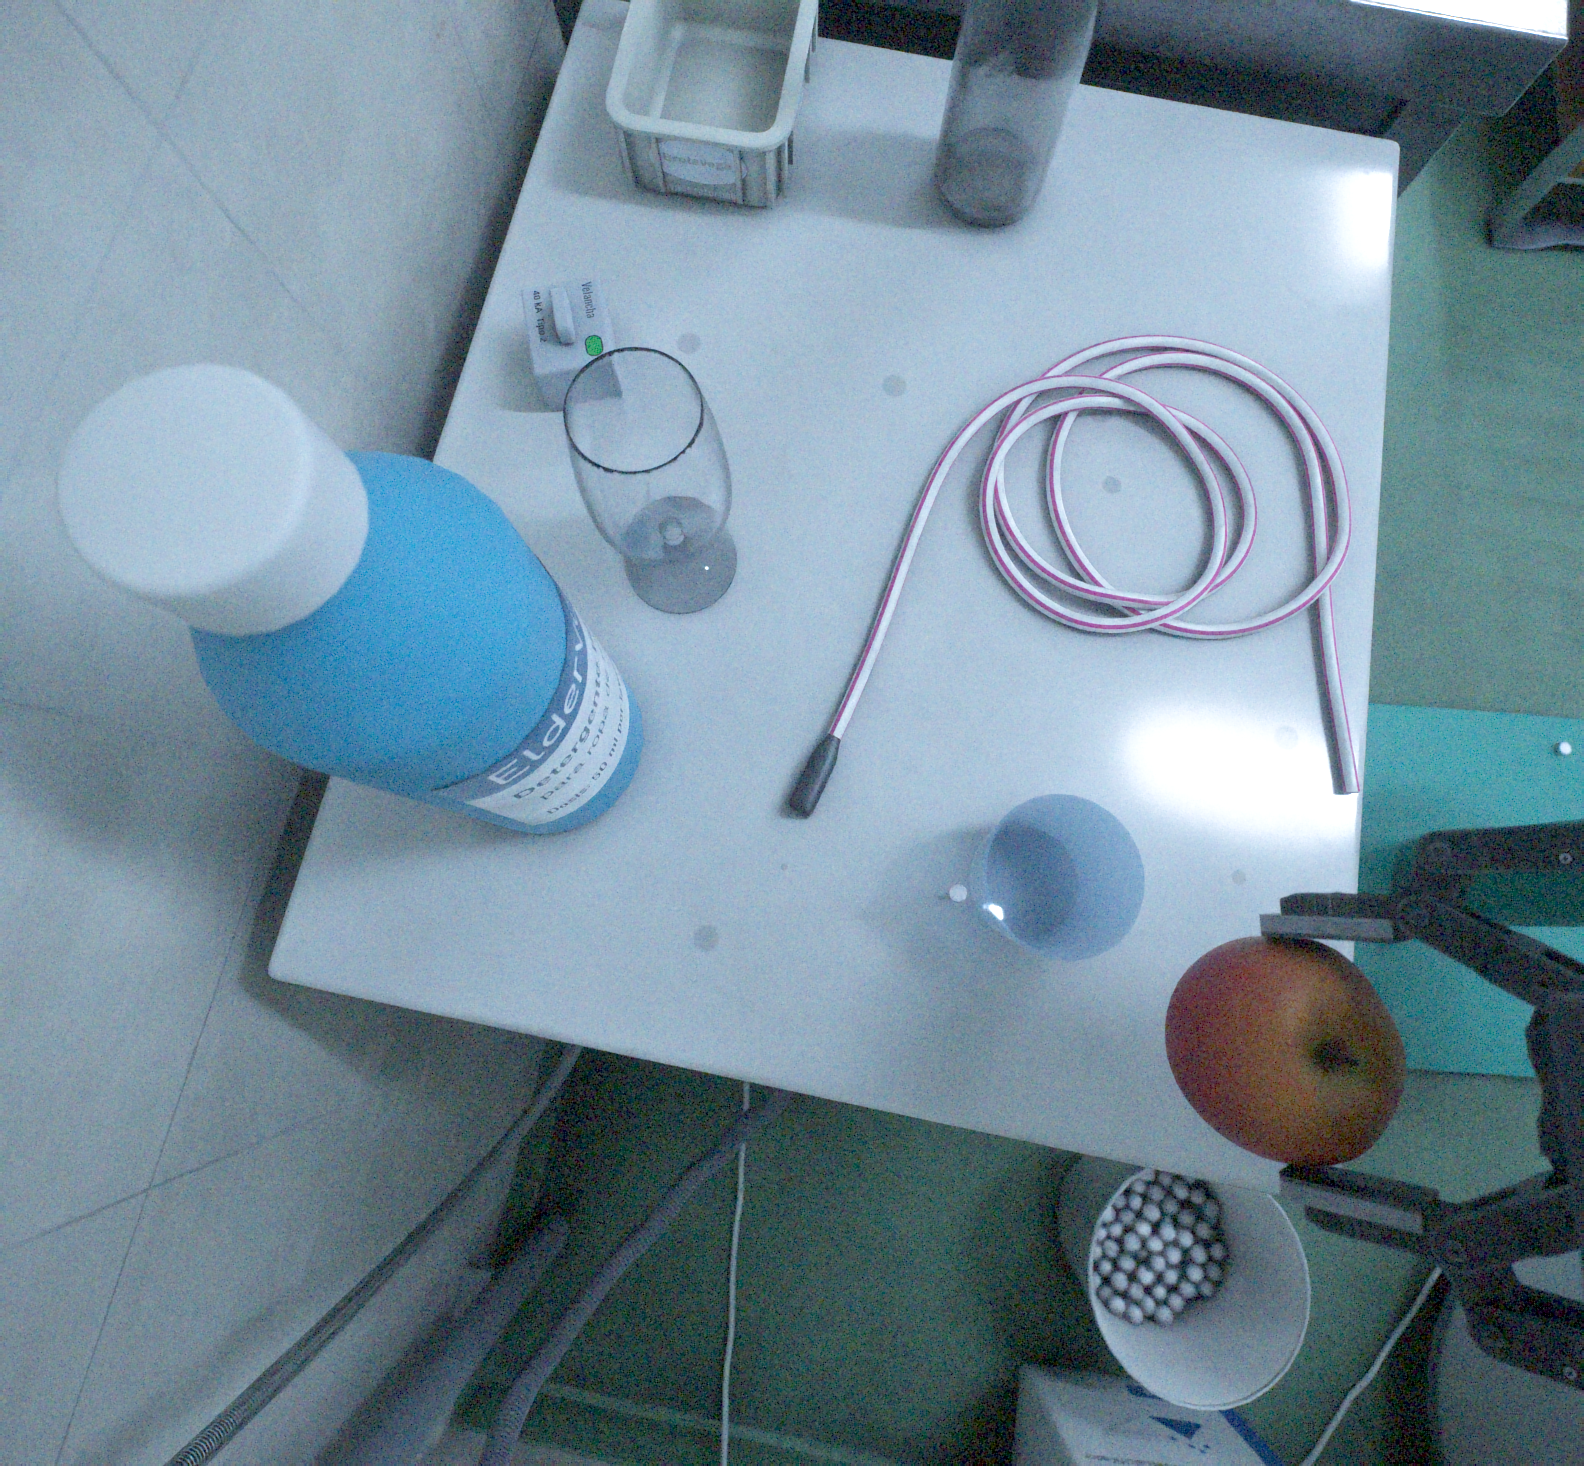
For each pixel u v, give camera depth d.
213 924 0.426
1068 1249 1.099
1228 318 0.500
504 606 0.237
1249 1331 1.021
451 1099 0.807
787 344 0.491
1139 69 0.571
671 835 0.429
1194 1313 1.096
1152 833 0.434
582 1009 0.411
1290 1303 0.990
